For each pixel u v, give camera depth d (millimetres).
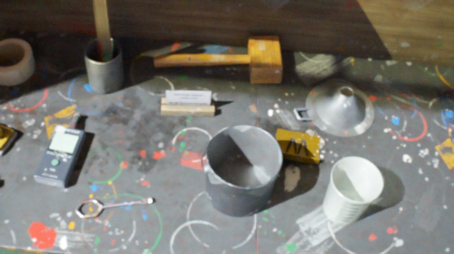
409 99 1338
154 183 1135
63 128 1167
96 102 1249
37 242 1031
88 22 1340
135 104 1255
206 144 1205
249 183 1150
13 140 1164
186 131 1221
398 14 1284
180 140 1205
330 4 1270
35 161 1140
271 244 1074
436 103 1338
